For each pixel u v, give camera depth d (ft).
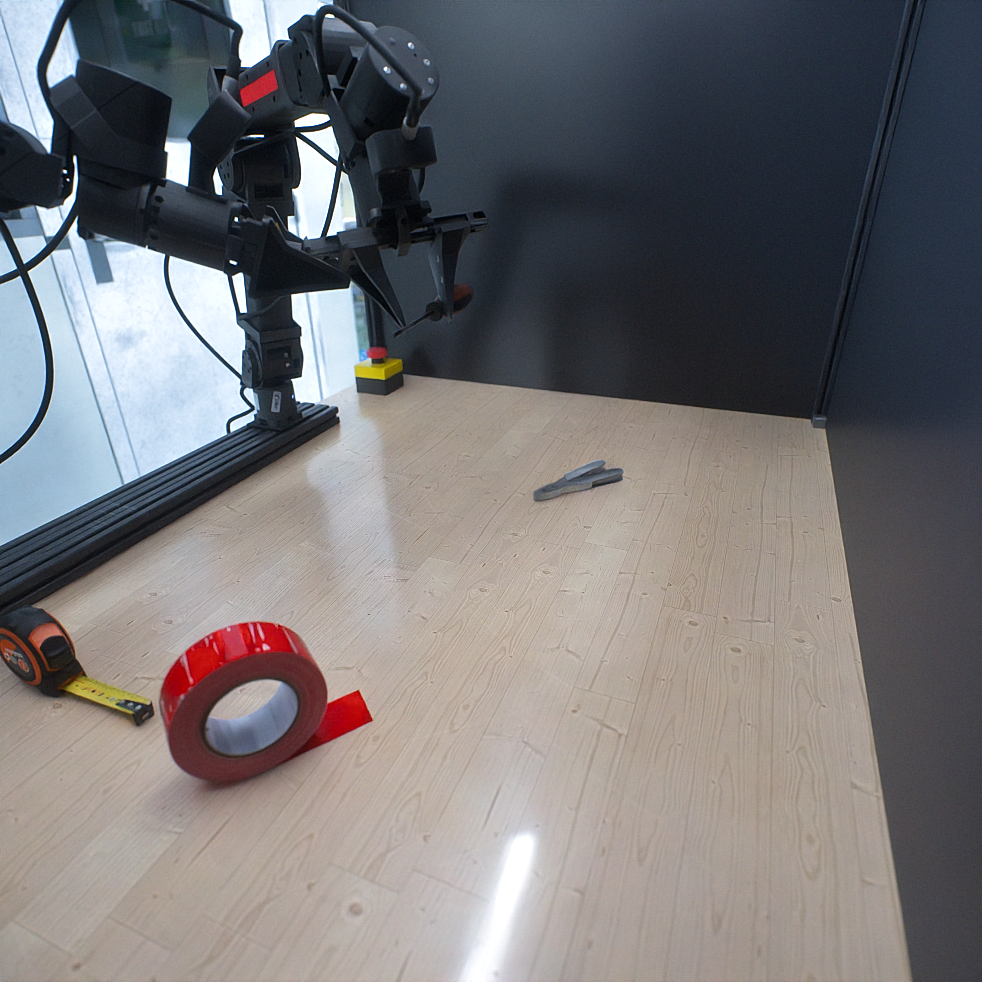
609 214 3.419
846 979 1.102
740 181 3.125
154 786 1.471
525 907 1.218
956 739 1.083
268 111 2.175
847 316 3.142
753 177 3.098
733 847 1.317
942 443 1.422
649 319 3.575
